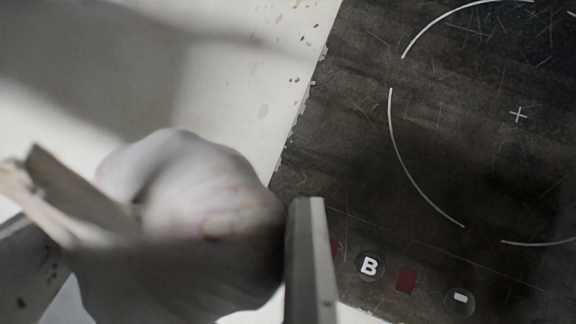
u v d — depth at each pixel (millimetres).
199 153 91
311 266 70
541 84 275
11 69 302
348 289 255
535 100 273
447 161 268
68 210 65
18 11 312
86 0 311
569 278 250
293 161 273
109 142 287
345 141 274
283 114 285
